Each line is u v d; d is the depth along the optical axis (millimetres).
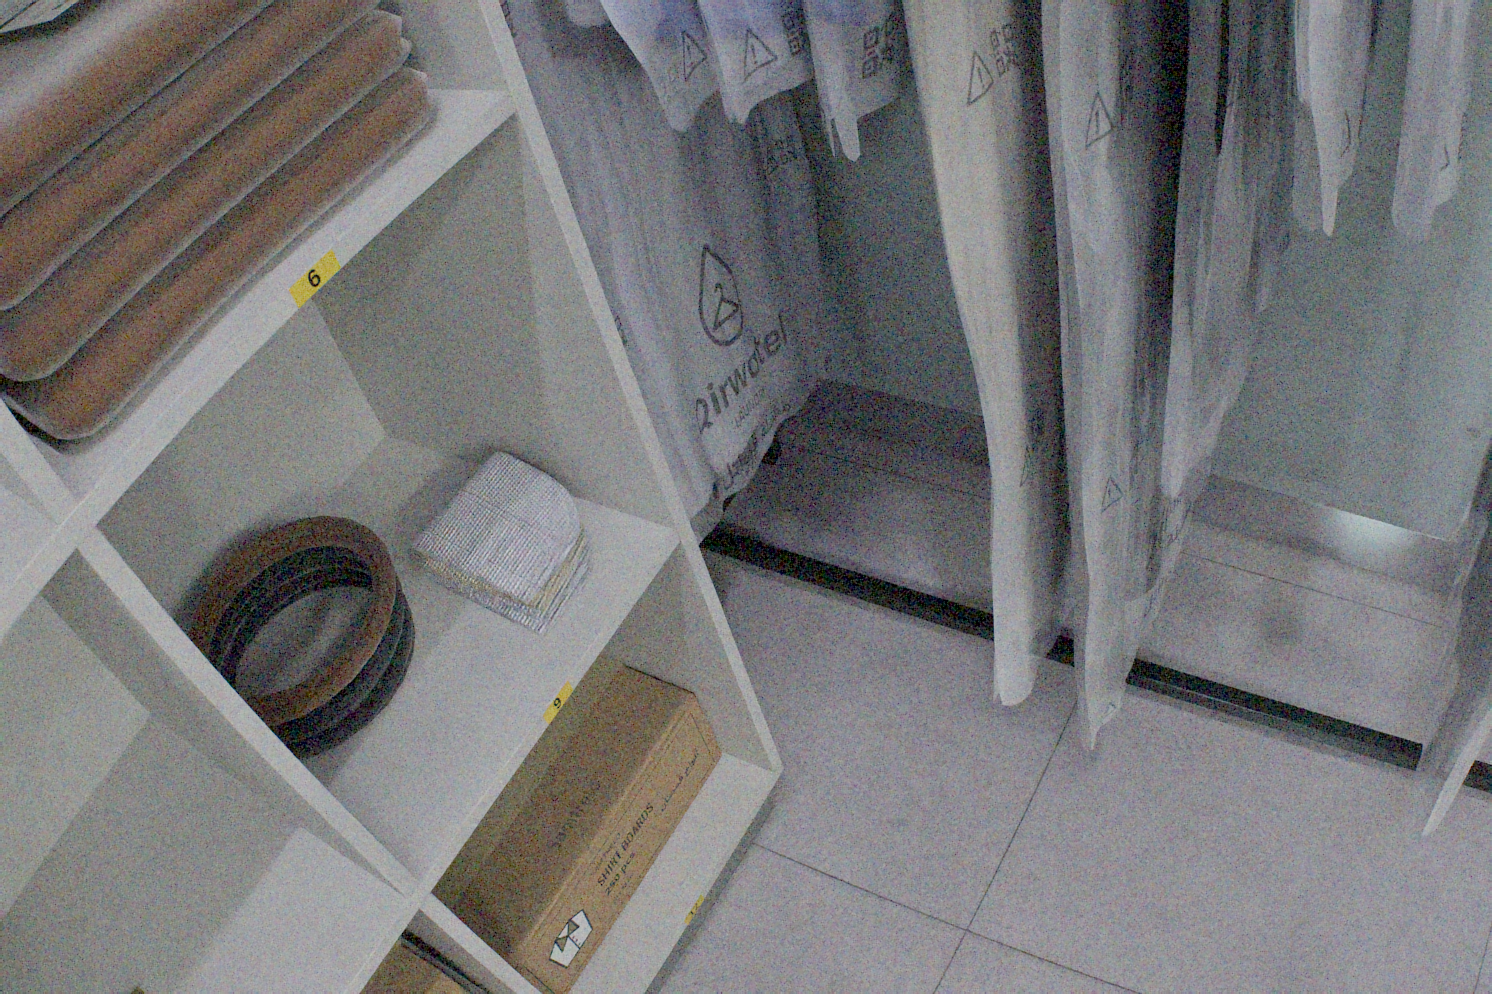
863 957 1237
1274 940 1129
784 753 1442
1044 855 1273
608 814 1150
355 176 625
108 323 534
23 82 502
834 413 1790
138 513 918
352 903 802
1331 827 1199
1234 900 1175
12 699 830
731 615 1607
